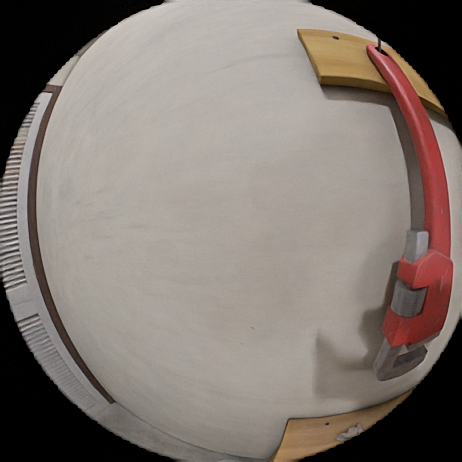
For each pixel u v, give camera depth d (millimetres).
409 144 100
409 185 108
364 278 132
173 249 189
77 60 347
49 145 356
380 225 123
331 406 153
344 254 137
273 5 97
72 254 293
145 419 476
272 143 144
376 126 110
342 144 125
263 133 145
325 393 154
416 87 62
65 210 287
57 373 320
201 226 174
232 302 175
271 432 199
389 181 115
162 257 196
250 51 132
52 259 385
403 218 114
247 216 159
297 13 94
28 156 355
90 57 267
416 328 71
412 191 107
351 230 133
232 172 158
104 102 212
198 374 212
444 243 66
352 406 140
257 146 148
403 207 113
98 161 222
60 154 294
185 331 202
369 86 97
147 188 191
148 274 207
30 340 250
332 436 94
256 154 149
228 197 162
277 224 152
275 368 171
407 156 104
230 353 186
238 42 133
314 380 157
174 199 181
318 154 133
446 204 63
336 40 84
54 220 330
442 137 74
